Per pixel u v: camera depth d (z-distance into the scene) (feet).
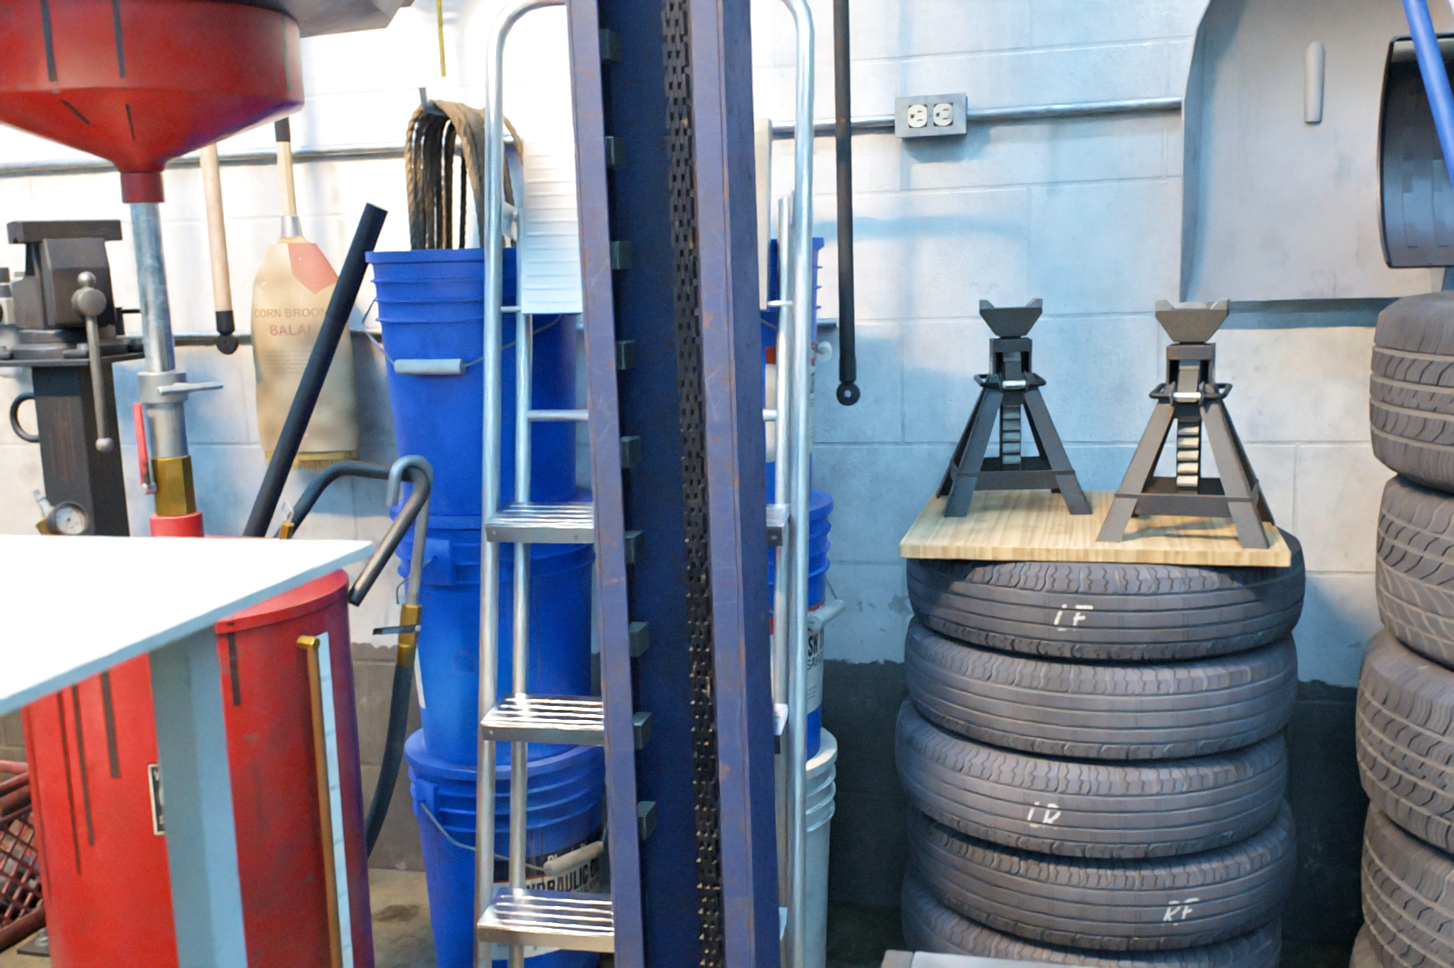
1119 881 5.916
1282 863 6.190
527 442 6.685
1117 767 5.885
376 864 9.077
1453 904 5.476
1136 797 5.833
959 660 6.134
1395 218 6.369
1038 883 6.021
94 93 4.991
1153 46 7.193
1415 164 6.391
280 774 5.579
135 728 5.336
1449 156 5.670
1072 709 5.841
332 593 5.770
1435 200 6.347
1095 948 5.990
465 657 7.062
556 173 6.523
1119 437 7.546
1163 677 5.795
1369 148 6.887
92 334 7.464
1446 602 5.441
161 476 5.737
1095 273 7.438
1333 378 7.251
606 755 5.473
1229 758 5.982
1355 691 7.479
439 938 7.515
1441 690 5.469
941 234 7.590
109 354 7.761
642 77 5.398
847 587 8.037
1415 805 5.583
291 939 5.681
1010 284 7.548
